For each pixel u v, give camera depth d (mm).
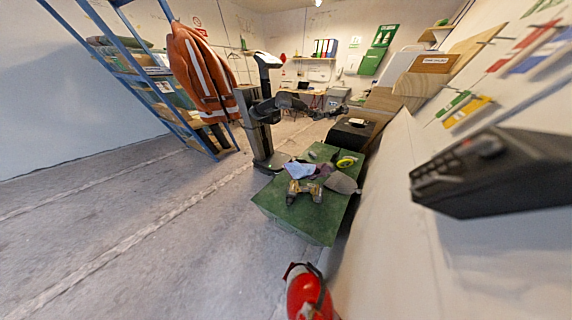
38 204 1161
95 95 1543
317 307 310
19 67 1161
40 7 1111
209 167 1629
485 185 164
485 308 152
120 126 1829
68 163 1623
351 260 483
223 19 2147
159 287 755
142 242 940
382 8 1828
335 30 2230
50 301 701
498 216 187
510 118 251
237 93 799
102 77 1519
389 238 366
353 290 378
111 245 920
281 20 2504
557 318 114
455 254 207
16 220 1043
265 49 3058
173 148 1963
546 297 124
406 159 545
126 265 832
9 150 1307
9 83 1161
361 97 1861
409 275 255
